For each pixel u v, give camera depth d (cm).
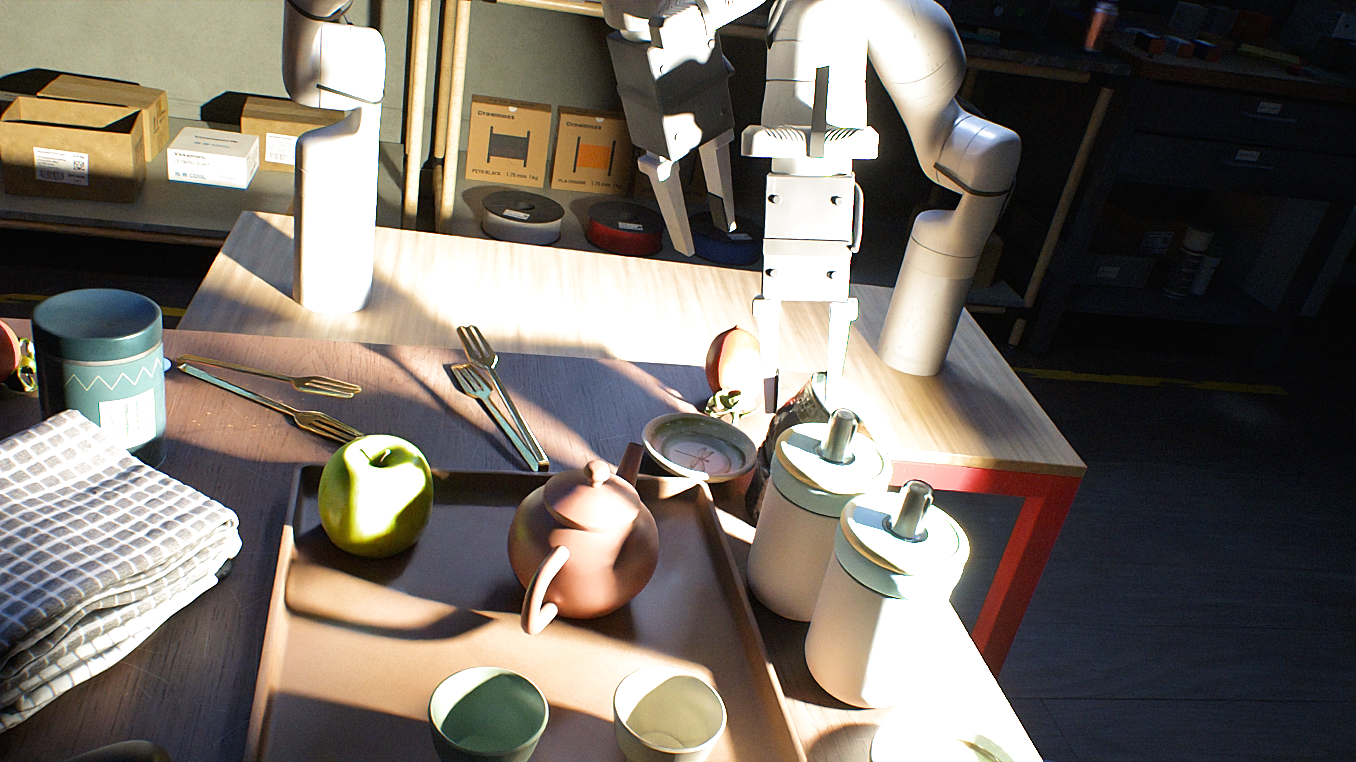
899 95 125.6
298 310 137.3
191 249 278.1
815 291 83.3
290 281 143.5
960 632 81.5
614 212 286.2
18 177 248.6
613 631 74.6
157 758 50.6
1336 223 304.4
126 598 64.4
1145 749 183.7
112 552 64.2
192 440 85.5
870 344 157.2
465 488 84.7
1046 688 192.1
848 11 78.0
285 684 66.0
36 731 61.1
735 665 73.8
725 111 85.4
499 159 305.6
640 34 79.9
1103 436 275.9
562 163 308.9
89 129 263.3
